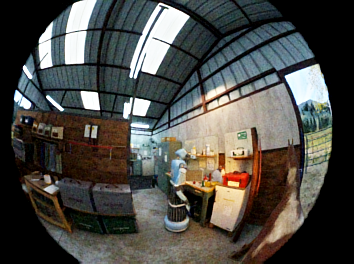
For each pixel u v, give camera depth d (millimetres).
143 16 1043
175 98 3807
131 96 3453
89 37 949
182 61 2562
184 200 1098
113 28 1090
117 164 1336
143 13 955
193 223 1191
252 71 1127
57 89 1567
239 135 1395
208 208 1633
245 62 1221
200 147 2242
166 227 1043
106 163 1241
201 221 1105
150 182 3782
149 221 1253
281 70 536
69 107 2664
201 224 1076
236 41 1246
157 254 434
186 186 1662
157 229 1032
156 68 2671
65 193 453
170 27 1484
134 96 1703
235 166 1368
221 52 1762
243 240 363
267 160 871
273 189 615
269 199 600
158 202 2112
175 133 3405
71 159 890
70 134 952
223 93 1764
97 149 1199
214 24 1258
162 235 878
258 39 707
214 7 645
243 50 1168
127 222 863
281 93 660
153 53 2172
